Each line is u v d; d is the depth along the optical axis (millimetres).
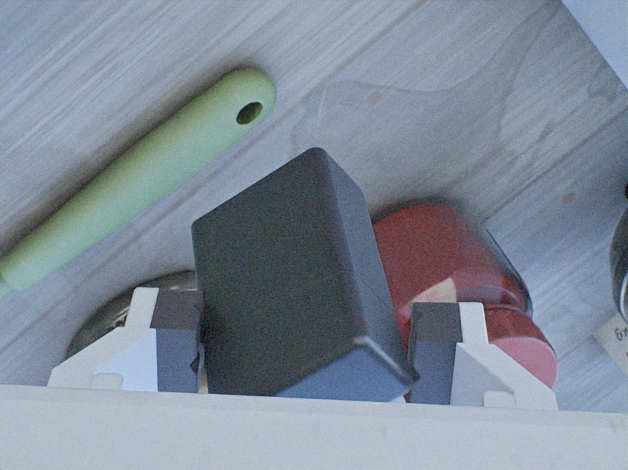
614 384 698
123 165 482
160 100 483
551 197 589
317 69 499
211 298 282
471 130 546
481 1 505
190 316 269
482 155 557
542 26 524
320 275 266
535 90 544
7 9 439
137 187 484
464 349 262
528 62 533
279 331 263
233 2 467
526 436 225
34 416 226
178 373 271
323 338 254
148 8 457
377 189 549
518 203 584
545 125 559
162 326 266
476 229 562
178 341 267
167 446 220
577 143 573
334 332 254
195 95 487
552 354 518
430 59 515
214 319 277
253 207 293
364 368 254
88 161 489
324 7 482
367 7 489
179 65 476
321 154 292
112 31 458
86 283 526
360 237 282
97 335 531
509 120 550
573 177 585
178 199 515
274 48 486
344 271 263
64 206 489
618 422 230
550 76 542
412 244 539
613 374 691
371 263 278
